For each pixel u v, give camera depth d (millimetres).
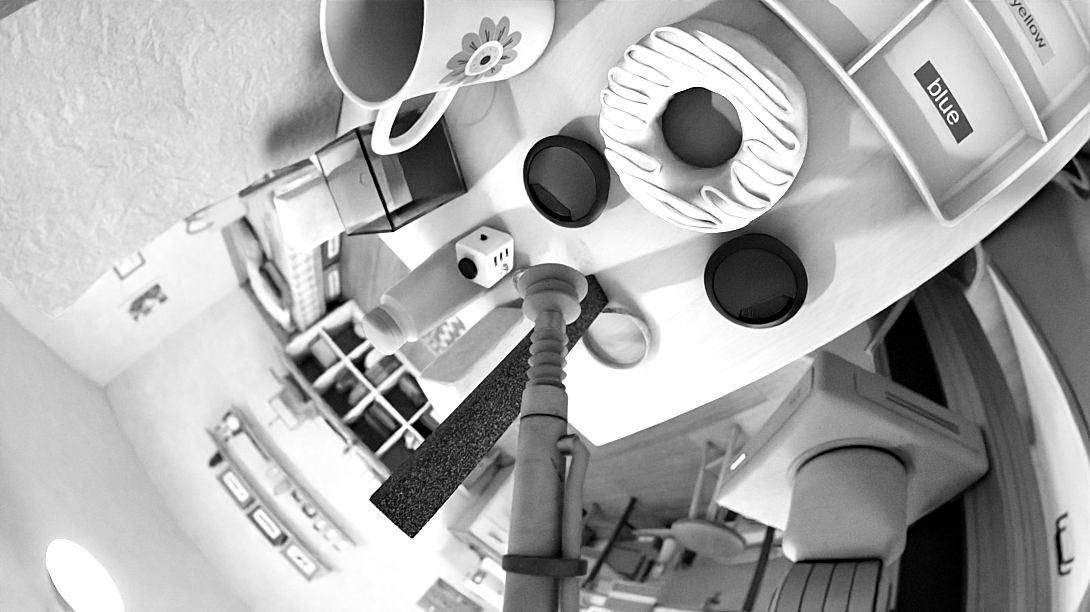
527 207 267
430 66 132
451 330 2190
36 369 755
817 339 195
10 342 554
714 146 175
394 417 2656
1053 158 58
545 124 222
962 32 67
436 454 158
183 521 1617
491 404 185
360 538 2298
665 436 1672
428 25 113
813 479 320
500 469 3068
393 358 2870
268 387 2532
